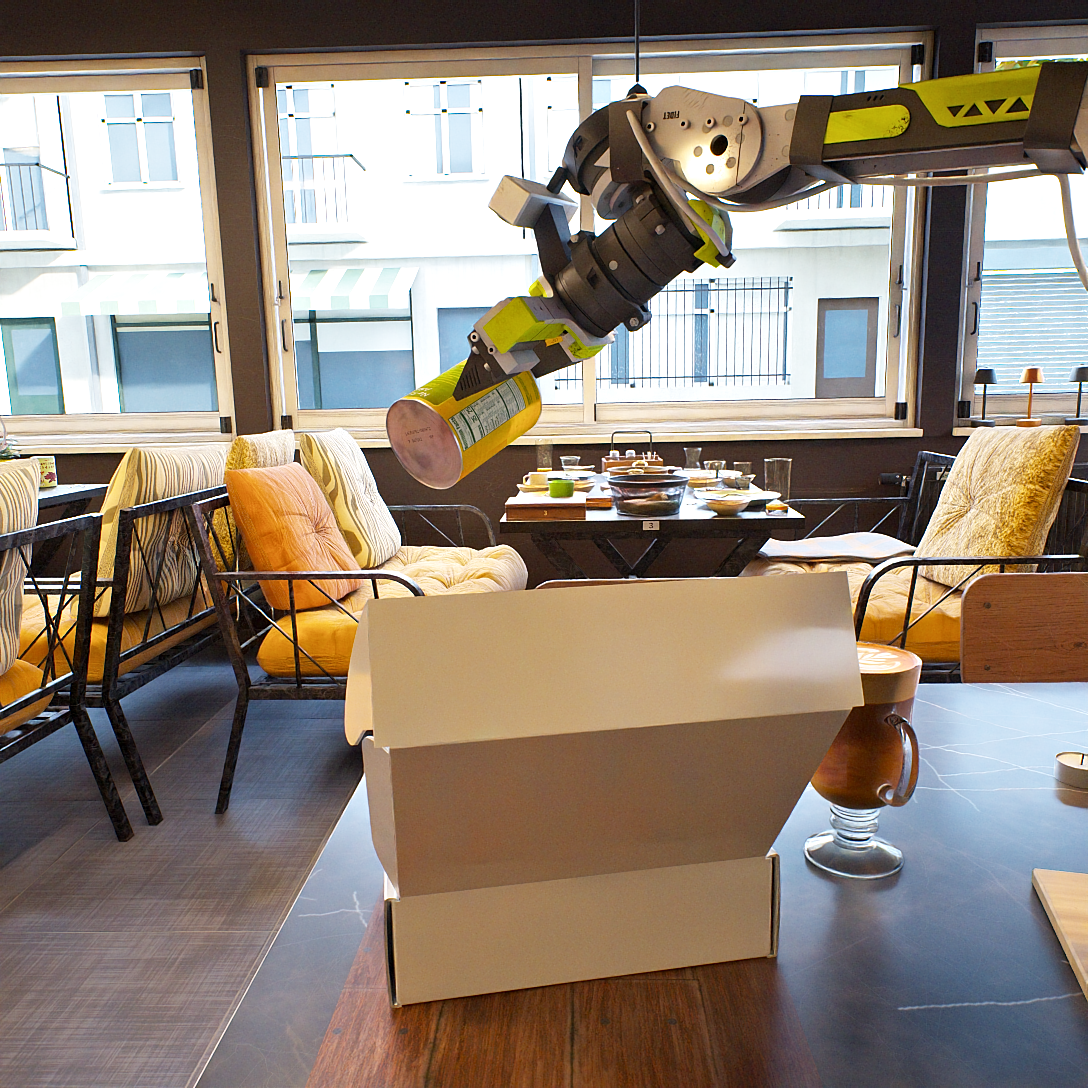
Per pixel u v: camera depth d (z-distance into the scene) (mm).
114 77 3672
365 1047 467
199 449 2635
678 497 2414
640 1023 480
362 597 2674
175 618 2670
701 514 2332
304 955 546
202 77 3614
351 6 3500
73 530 2031
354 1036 475
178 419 3903
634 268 618
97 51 3556
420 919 490
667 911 515
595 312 639
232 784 2555
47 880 2073
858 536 3292
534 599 398
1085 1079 438
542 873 491
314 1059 461
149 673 2485
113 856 2173
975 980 511
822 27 3463
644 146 580
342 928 572
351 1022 486
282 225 3711
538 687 392
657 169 579
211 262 3785
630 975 519
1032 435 2382
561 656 396
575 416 3809
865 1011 487
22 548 1915
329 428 3845
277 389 3821
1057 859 636
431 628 389
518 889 497
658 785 438
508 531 2290
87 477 3848
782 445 3738
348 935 565
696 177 573
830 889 604
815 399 3805
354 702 399
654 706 399
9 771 2681
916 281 3664
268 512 2399
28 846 2232
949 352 3655
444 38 3510
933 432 3711
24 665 2093
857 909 581
